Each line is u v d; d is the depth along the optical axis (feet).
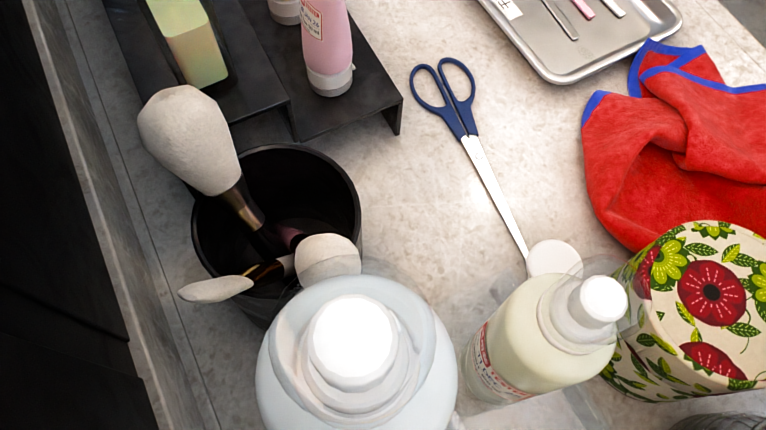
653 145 1.287
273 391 0.356
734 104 1.288
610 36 1.423
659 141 1.206
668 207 1.217
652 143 1.287
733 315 0.840
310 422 0.340
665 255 0.878
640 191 1.232
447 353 0.375
